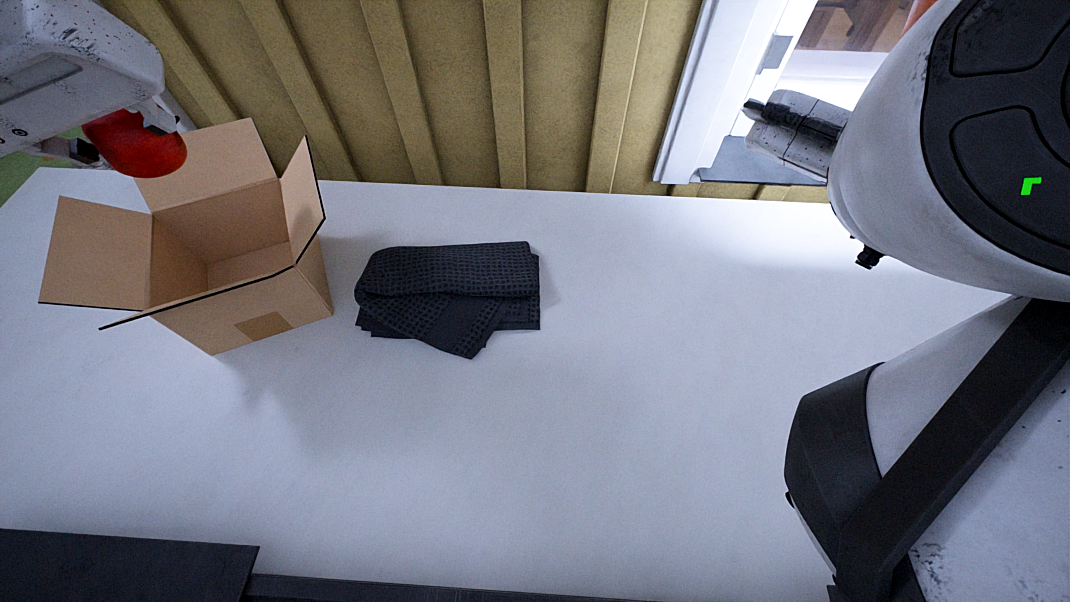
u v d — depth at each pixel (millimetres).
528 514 466
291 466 490
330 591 395
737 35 549
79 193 707
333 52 617
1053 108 77
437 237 664
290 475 485
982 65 83
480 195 710
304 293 536
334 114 704
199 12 581
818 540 149
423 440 506
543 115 685
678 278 627
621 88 623
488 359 559
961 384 126
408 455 497
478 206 698
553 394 535
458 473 487
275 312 542
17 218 678
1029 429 114
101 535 413
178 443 502
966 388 124
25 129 349
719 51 567
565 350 567
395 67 615
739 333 581
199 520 461
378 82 652
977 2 89
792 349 569
